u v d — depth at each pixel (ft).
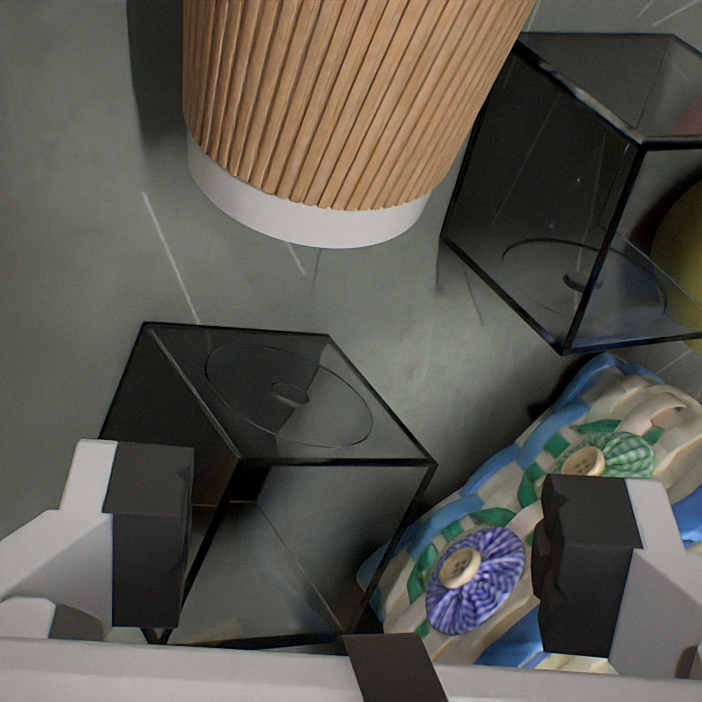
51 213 1.459
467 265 1.798
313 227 1.323
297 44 1.172
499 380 1.958
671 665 0.575
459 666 0.477
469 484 1.976
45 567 0.541
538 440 1.933
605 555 0.584
